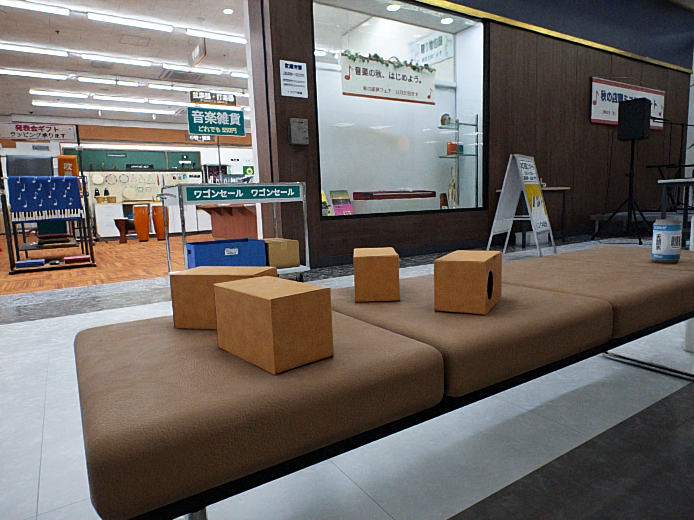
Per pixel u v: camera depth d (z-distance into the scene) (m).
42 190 4.830
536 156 5.980
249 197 3.085
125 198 9.888
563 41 6.065
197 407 0.468
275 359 0.546
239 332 0.608
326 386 0.531
